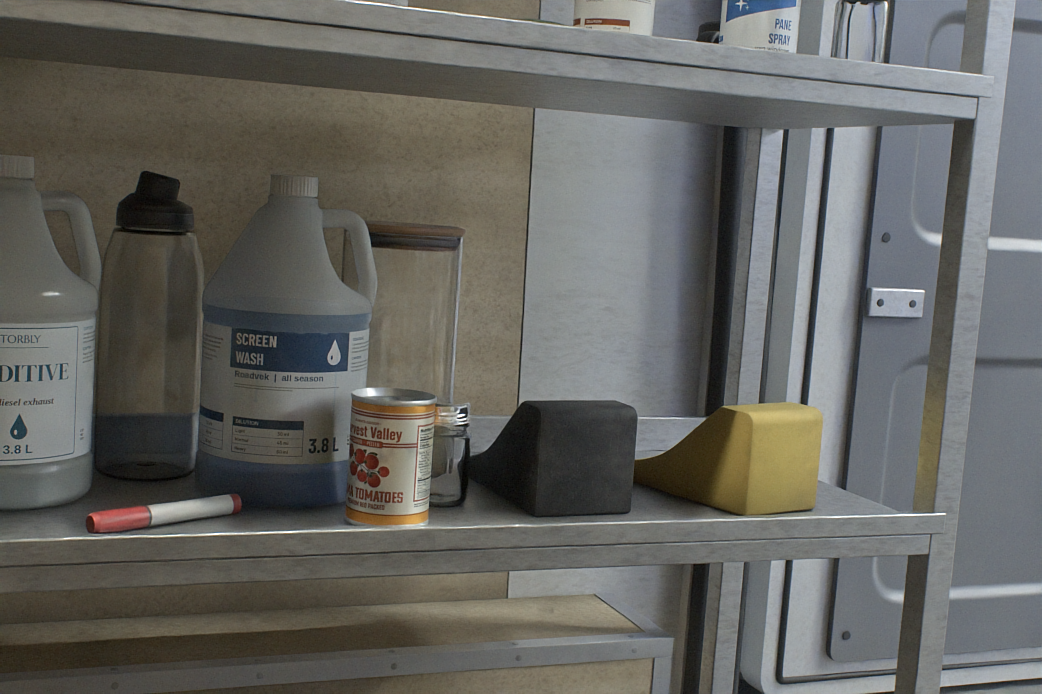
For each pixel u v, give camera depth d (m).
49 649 1.440
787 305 1.857
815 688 1.940
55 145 1.463
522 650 1.544
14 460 1.095
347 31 0.995
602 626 1.642
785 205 1.867
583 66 1.066
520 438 1.234
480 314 1.666
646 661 1.608
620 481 1.236
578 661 1.573
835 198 1.842
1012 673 2.078
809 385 1.862
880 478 1.919
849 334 1.881
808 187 1.823
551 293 1.696
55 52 1.172
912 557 1.275
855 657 1.944
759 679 1.905
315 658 1.462
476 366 1.674
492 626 1.614
